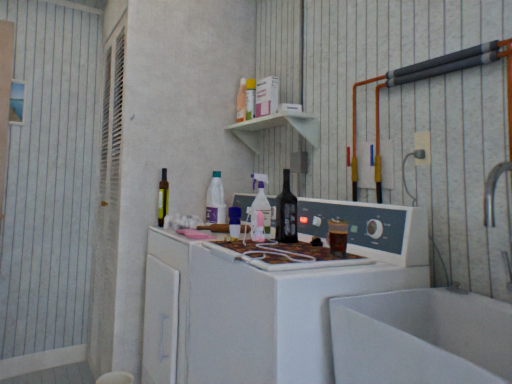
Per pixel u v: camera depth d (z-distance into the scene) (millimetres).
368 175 1867
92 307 3057
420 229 1487
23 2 3075
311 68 2298
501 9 1418
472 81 1480
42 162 3063
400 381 982
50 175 3083
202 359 1618
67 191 3131
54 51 3152
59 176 3111
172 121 2567
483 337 1277
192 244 1783
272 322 1193
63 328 3064
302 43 2368
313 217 1925
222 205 2462
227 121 2758
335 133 2090
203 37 2711
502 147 1383
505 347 1231
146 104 2494
